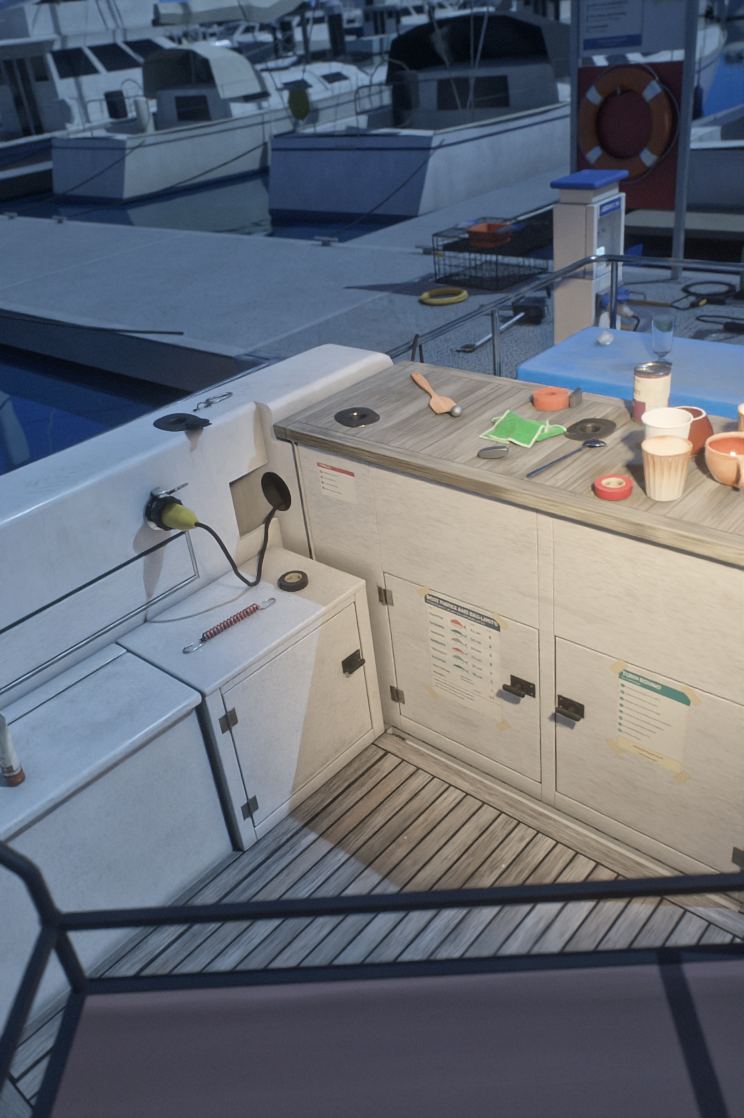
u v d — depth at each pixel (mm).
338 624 2136
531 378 2980
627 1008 913
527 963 965
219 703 1907
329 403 2233
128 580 2041
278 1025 938
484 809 2138
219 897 2004
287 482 2250
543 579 1817
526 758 2110
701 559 1549
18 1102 1659
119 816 1816
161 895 1969
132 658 1986
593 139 5549
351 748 2312
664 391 1885
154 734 1795
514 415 2010
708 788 1775
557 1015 915
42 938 923
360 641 2223
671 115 5222
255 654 1950
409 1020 927
